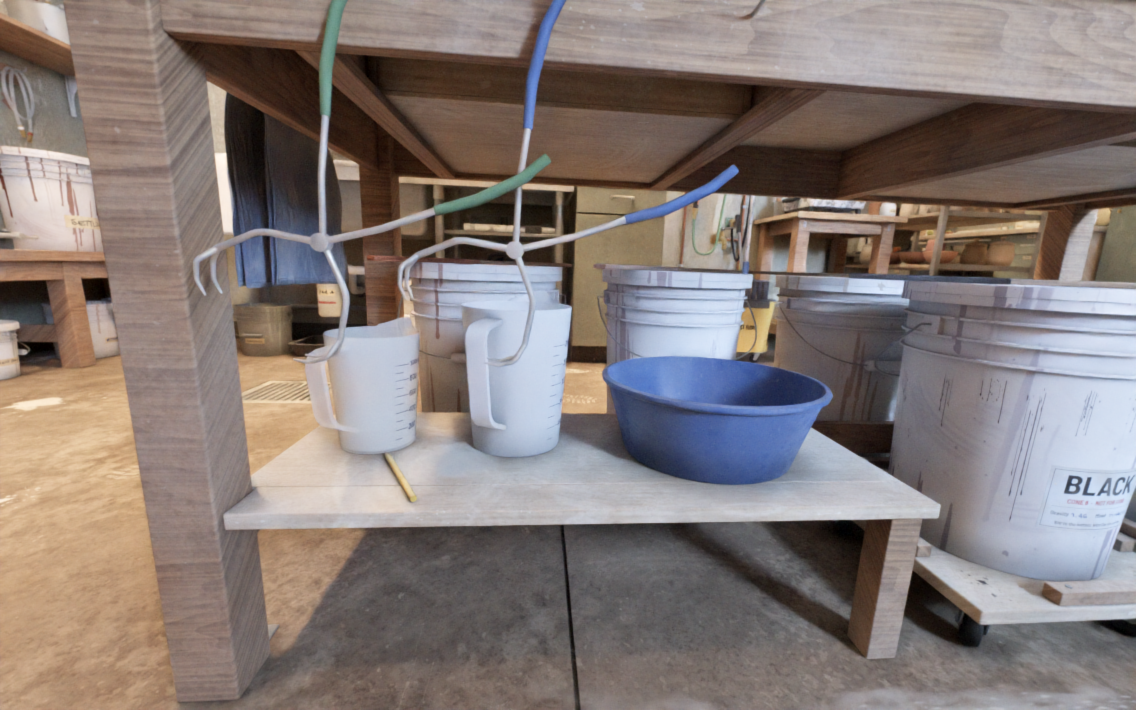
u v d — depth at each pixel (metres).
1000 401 0.601
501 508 0.503
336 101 0.776
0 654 0.557
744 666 0.579
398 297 1.064
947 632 0.647
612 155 0.826
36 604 0.636
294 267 0.811
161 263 0.416
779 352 1.080
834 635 0.634
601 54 0.425
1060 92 0.470
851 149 1.065
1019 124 0.691
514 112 0.611
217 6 0.392
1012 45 0.456
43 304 1.972
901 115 0.840
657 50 0.429
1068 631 0.657
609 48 0.425
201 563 0.475
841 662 0.590
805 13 0.434
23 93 2.078
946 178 0.851
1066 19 0.456
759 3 0.414
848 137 0.985
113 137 0.393
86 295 2.383
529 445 0.634
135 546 0.769
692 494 0.550
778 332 1.089
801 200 2.431
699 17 0.426
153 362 0.432
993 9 0.448
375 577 0.715
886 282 0.894
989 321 0.594
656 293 0.884
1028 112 0.679
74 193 1.914
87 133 0.391
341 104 0.796
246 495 0.516
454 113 0.624
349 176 2.038
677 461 0.580
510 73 0.572
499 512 0.499
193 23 0.392
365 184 0.991
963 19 0.447
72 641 0.579
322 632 0.607
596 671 0.564
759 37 0.434
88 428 1.264
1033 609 0.561
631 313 0.922
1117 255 3.370
